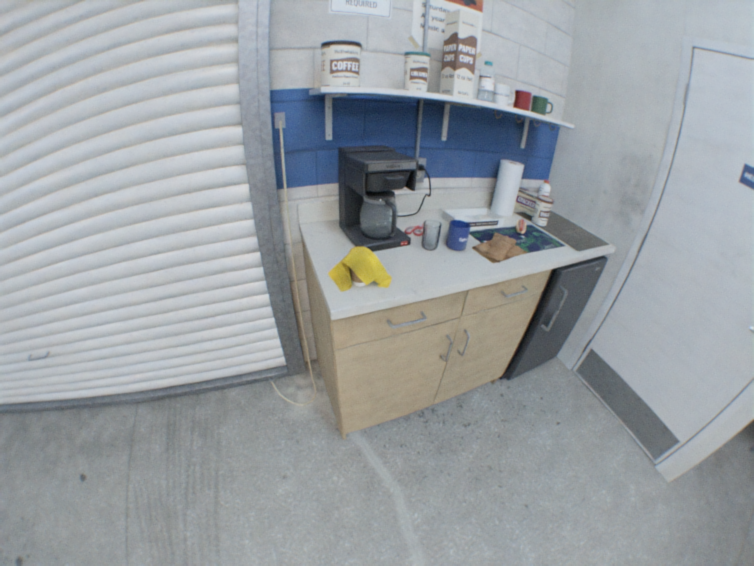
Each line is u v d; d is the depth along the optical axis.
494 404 1.494
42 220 0.652
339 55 0.724
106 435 1.058
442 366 1.193
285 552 0.827
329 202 1.197
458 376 1.311
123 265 0.933
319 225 1.196
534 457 1.204
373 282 0.866
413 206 1.361
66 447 0.892
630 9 0.679
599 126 1.169
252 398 1.460
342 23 0.808
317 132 1.031
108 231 0.843
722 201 0.647
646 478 0.952
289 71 0.857
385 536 0.924
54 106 0.484
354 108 1.026
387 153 0.952
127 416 1.199
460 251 1.058
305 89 0.918
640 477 0.970
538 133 1.395
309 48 0.830
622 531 0.759
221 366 1.419
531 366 1.568
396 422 1.406
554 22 1.001
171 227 0.950
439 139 1.229
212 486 1.014
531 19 0.971
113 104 0.613
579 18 0.970
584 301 1.389
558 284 1.139
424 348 1.061
